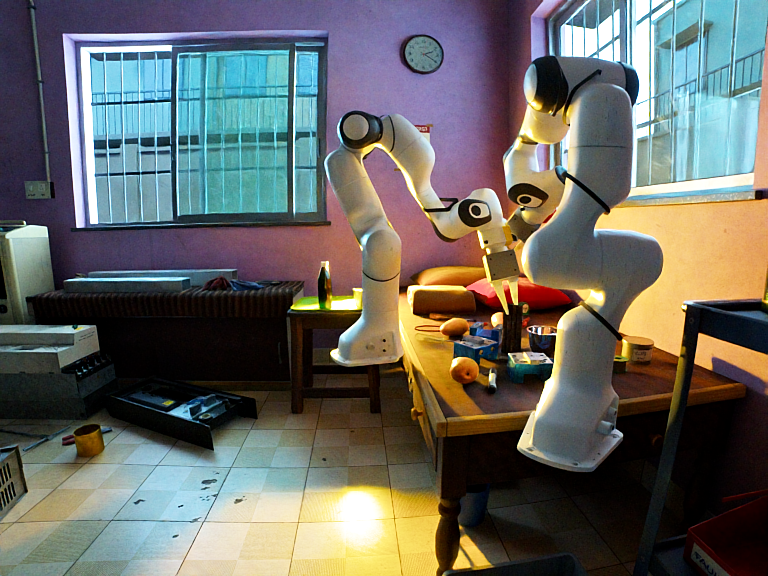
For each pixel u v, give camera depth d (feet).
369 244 3.349
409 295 6.350
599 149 1.859
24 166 7.012
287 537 3.388
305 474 4.443
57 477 3.924
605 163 1.865
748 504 2.008
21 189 7.072
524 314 5.627
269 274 8.062
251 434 5.307
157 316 6.398
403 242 8.312
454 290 5.810
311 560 3.124
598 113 1.825
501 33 7.851
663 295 3.895
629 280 1.991
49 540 3.070
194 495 3.872
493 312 5.838
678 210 3.636
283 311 6.583
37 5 6.587
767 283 1.793
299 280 8.162
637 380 3.072
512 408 2.672
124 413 5.313
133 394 5.554
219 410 5.517
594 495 3.954
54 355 5.058
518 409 2.653
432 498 4.056
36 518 3.311
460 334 4.507
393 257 3.404
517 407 2.685
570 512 3.713
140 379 6.528
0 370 5.005
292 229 7.982
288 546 3.273
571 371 2.155
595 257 2.007
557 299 5.735
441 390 3.007
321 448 5.049
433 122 7.994
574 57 2.021
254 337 6.692
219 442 5.022
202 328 6.550
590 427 1.952
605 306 2.056
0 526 3.190
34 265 6.568
